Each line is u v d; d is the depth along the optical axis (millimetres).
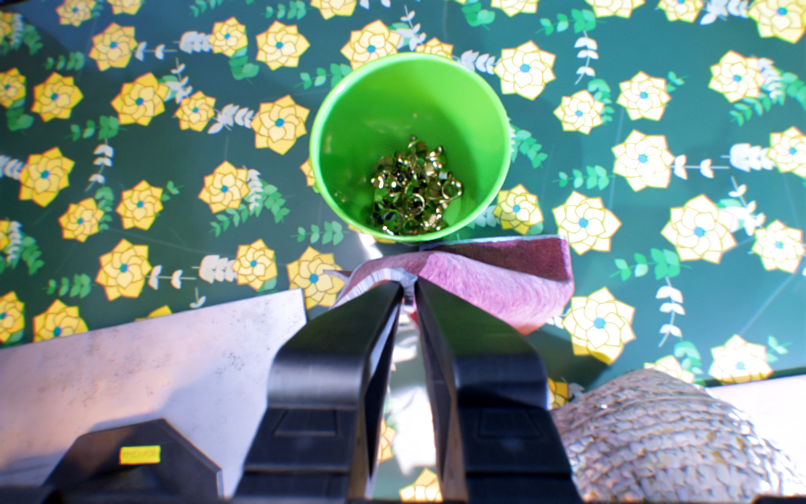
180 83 430
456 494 68
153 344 367
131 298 387
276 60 426
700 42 393
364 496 83
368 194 366
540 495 56
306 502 55
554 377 343
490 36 412
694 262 353
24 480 352
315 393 68
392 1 430
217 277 384
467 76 251
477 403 69
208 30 441
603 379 340
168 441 341
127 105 430
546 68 400
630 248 360
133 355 367
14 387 369
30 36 458
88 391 363
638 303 350
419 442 341
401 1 429
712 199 362
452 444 75
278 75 423
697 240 356
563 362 345
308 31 430
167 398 357
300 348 73
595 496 174
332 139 273
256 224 392
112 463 341
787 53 384
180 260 390
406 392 350
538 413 68
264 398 350
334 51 423
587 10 410
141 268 392
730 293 346
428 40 417
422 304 118
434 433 102
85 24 455
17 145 431
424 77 271
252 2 443
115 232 402
